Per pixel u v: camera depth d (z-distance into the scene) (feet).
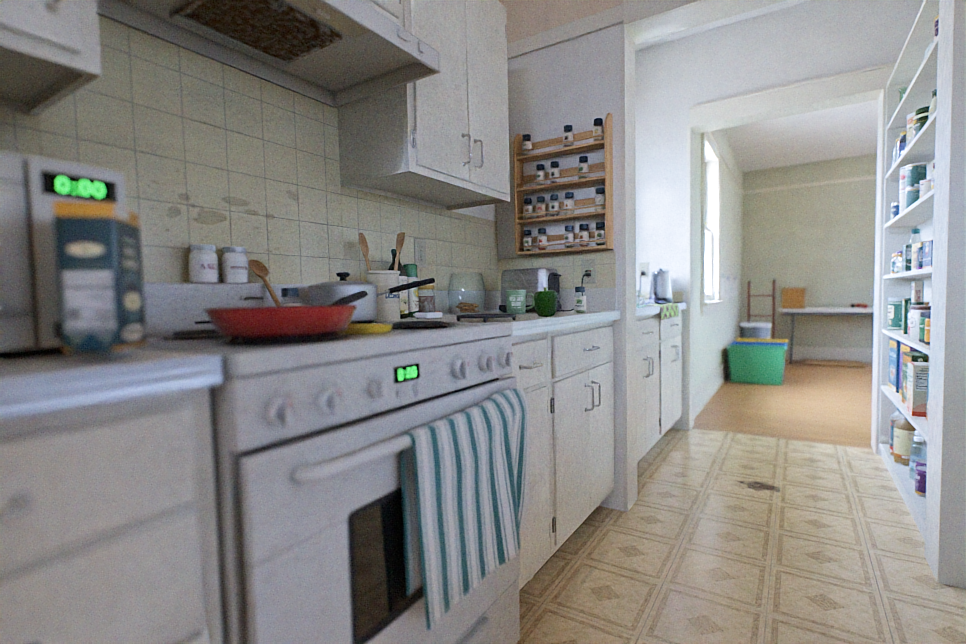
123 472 1.919
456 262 7.145
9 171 2.115
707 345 14.820
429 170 5.043
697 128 11.118
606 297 7.128
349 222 5.430
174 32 3.872
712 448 10.055
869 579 5.404
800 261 22.425
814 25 9.693
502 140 6.203
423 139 4.896
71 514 1.782
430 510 3.007
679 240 11.284
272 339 2.647
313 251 5.030
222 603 2.323
